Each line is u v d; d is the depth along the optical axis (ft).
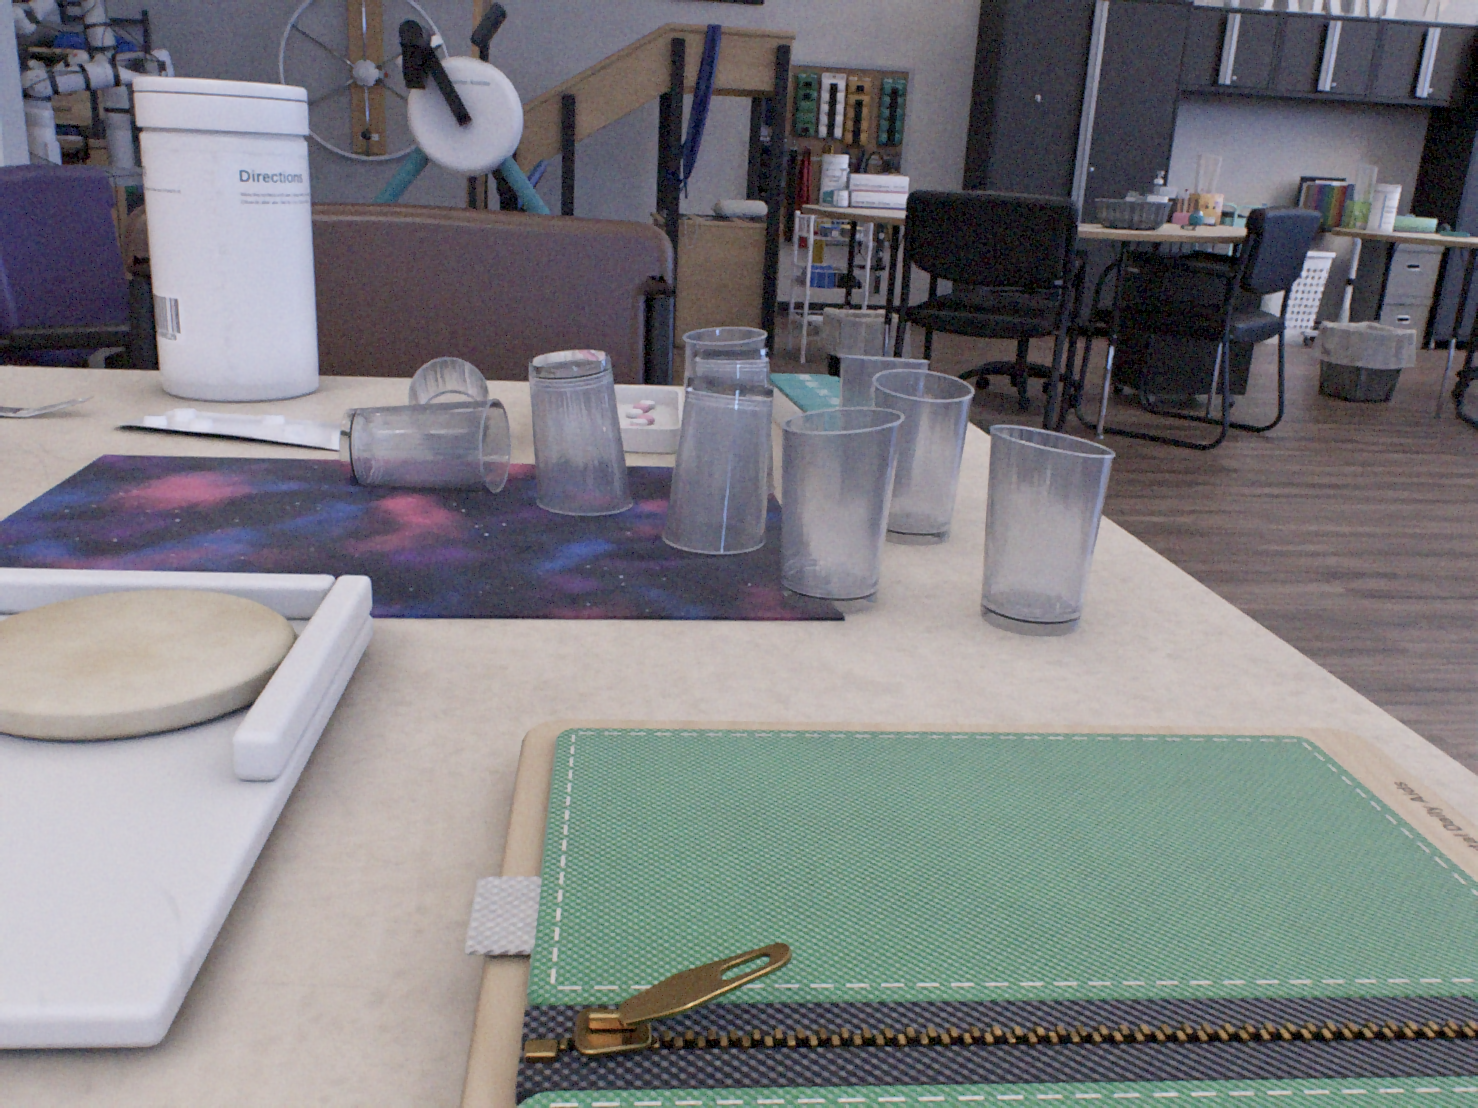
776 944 0.762
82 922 0.871
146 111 2.621
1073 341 15.468
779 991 0.820
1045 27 22.524
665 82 19.262
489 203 23.801
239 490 2.086
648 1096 0.722
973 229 13.760
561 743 1.145
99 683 1.144
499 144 6.792
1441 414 18.051
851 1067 0.756
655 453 2.521
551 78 23.259
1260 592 9.740
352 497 2.080
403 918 0.973
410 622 1.570
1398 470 14.269
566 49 23.138
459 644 1.510
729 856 0.975
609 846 0.980
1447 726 7.467
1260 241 13.972
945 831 1.028
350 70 22.754
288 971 0.904
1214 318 14.586
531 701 1.365
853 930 0.889
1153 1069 0.768
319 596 1.423
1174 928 0.912
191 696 1.147
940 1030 0.792
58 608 1.315
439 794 1.160
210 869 0.942
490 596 1.659
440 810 1.133
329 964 0.914
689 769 1.109
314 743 1.192
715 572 1.802
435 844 1.078
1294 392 19.296
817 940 0.875
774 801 1.062
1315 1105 0.743
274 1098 0.785
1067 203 13.332
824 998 0.815
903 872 0.965
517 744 1.265
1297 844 1.037
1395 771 1.207
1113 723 1.387
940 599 1.756
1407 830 1.069
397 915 0.976
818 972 0.841
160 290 2.742
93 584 1.398
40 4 15.628
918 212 13.898
